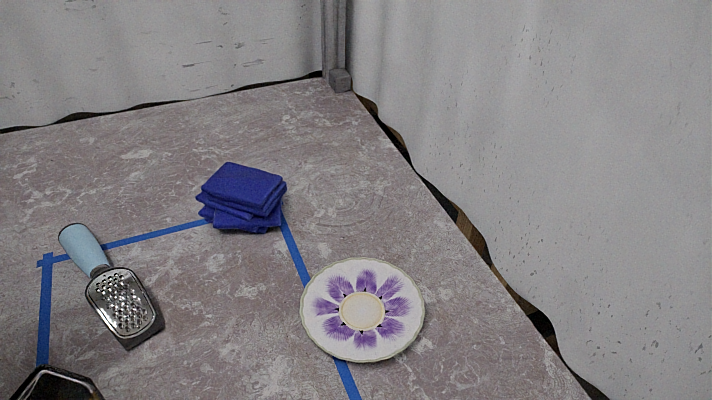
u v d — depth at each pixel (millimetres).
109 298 652
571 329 581
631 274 473
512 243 653
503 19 574
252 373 579
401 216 777
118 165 855
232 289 667
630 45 420
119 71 936
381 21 890
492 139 661
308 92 1047
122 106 978
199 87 1007
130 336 592
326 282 658
